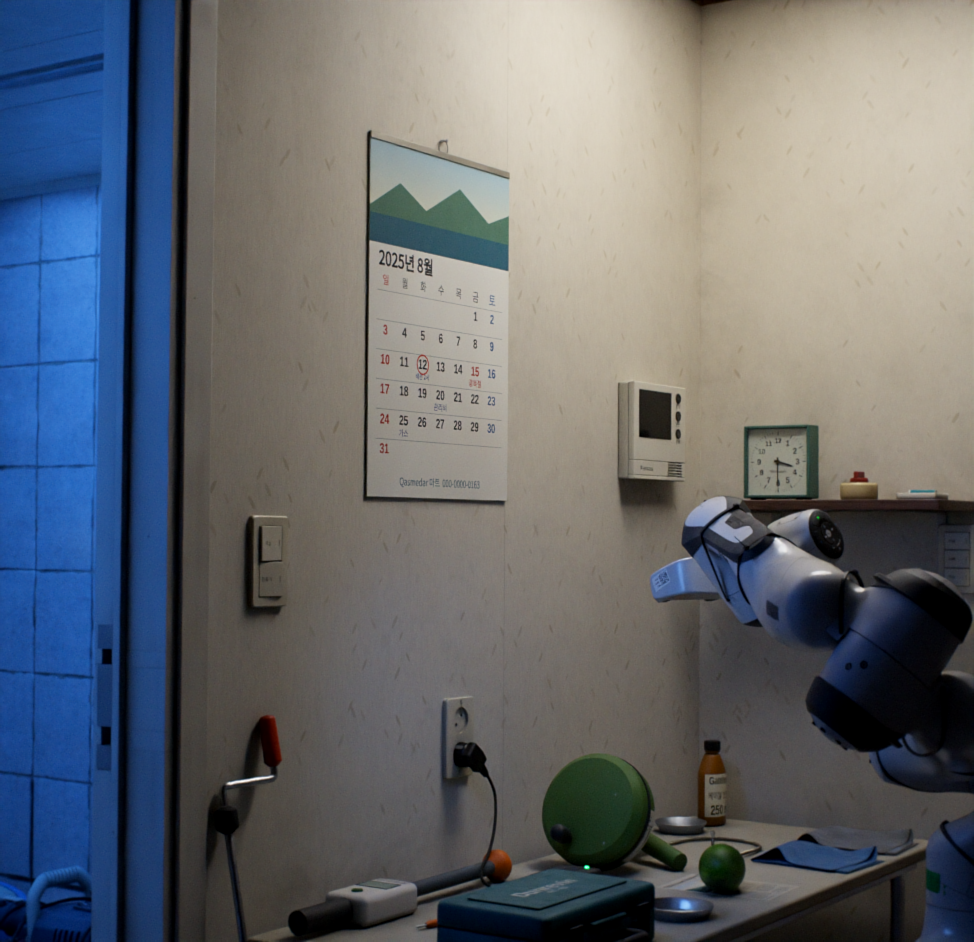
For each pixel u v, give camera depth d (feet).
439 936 7.052
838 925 10.485
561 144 9.780
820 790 10.576
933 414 10.242
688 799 10.927
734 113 11.027
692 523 7.654
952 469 10.169
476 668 9.050
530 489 9.484
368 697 8.315
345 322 8.202
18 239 14.792
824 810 10.558
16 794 14.614
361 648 8.276
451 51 8.922
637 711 10.413
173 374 7.254
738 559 7.080
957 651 10.122
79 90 11.460
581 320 9.935
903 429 10.344
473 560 9.037
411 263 8.605
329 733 8.077
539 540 9.552
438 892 8.457
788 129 10.814
